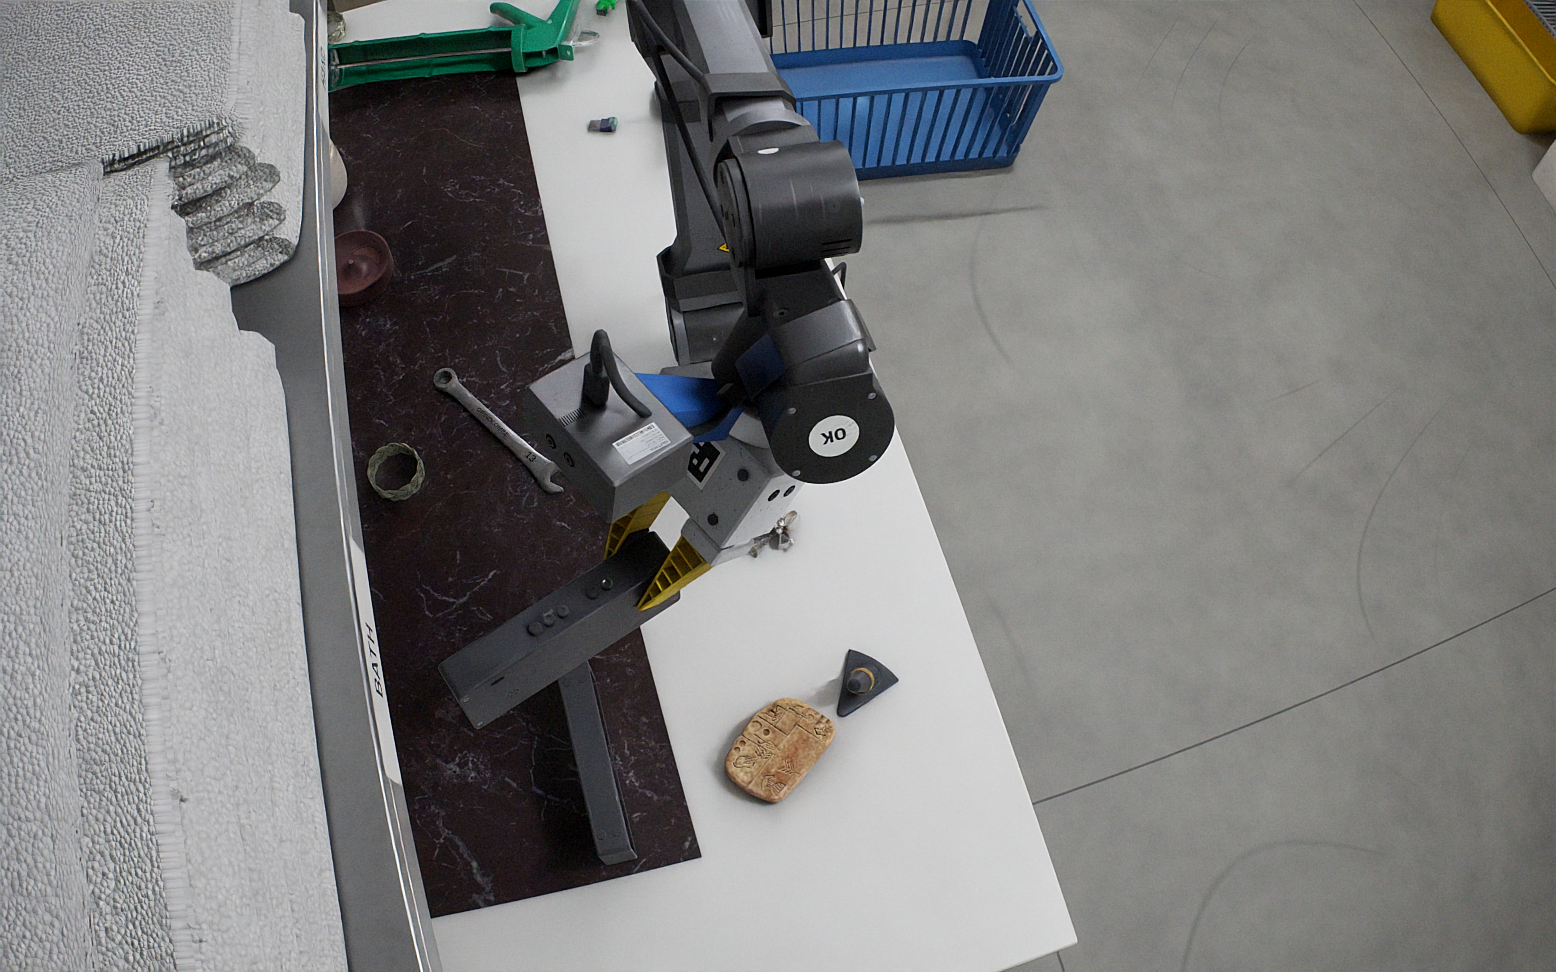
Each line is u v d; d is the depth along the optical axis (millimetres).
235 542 394
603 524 966
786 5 2565
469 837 844
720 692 907
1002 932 823
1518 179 2450
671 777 872
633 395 492
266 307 525
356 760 429
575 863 838
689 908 828
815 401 505
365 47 1187
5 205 340
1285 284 2241
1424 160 2447
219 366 424
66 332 315
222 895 288
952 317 2169
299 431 495
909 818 864
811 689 910
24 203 341
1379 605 1920
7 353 302
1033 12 2149
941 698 908
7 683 257
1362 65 2592
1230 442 2065
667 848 846
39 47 469
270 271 535
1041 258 2241
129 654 290
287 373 508
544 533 961
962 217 2281
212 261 514
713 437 571
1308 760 1790
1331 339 2183
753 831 857
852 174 504
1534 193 2433
